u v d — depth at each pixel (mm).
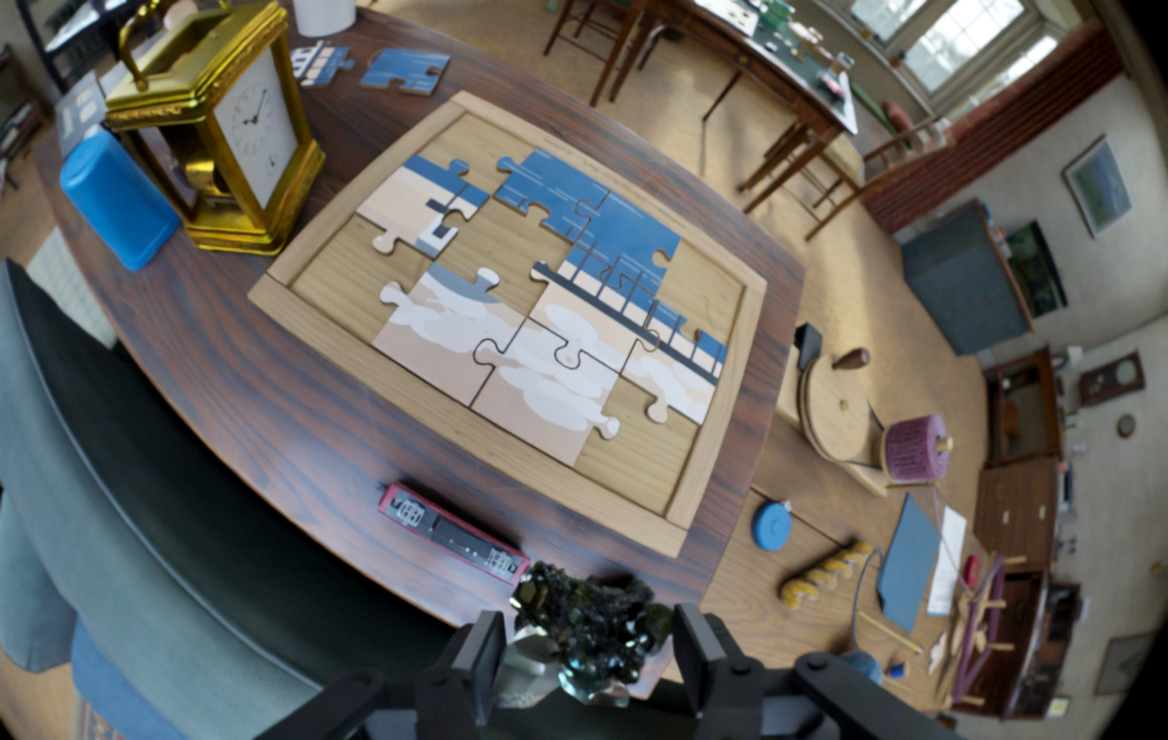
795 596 312
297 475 192
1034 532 1103
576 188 294
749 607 320
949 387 1920
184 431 425
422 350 225
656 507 241
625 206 301
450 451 222
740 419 284
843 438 362
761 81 949
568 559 221
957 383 1993
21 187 601
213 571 177
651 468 248
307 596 259
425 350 226
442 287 240
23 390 114
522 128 299
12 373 109
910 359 1789
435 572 198
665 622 101
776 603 328
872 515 400
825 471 394
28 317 140
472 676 78
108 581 111
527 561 193
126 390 305
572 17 1390
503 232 271
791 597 309
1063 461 1177
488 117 294
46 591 186
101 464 154
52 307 199
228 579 183
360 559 189
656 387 260
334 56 283
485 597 201
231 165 146
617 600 111
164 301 190
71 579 95
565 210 284
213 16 106
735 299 313
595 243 282
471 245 261
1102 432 884
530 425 230
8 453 89
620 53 1115
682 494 242
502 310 246
